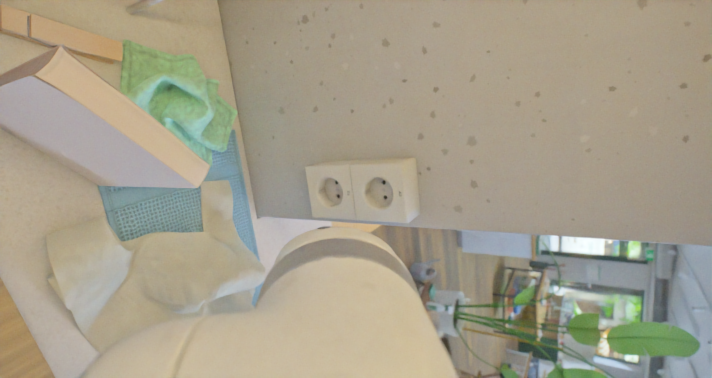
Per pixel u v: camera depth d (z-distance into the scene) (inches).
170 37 19.45
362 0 17.37
